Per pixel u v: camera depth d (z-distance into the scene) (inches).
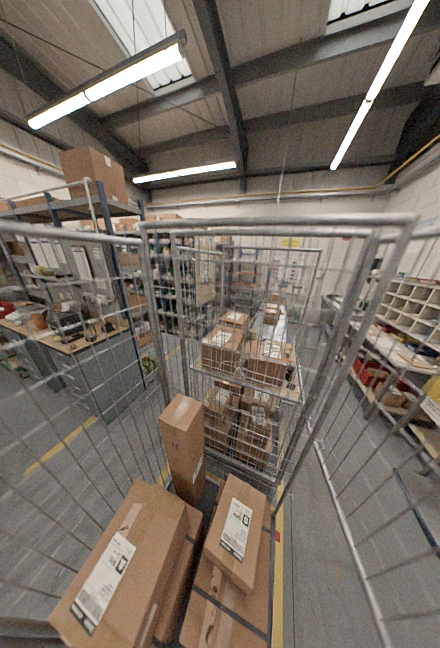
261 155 142.71
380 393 64.73
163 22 80.55
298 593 32.22
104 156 49.24
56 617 15.35
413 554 37.23
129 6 76.55
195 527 27.64
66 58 95.17
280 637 28.09
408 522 42.18
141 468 50.95
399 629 29.02
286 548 37.62
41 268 65.58
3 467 48.36
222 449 48.97
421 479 49.05
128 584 17.33
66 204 53.33
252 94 107.75
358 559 15.37
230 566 20.80
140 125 139.11
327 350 24.08
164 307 130.73
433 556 37.00
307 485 49.08
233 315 51.45
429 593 32.52
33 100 103.08
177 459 28.48
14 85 95.40
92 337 53.10
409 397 66.63
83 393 57.12
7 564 33.10
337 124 119.04
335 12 72.48
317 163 127.62
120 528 21.05
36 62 97.92
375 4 69.00
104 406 60.38
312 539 39.05
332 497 19.87
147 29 83.43
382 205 122.80
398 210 107.10
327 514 43.26
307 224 14.11
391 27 70.88
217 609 21.08
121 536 20.41
